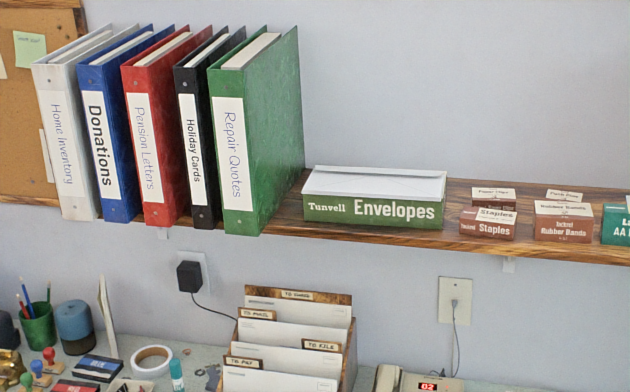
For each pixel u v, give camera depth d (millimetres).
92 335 1835
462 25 1351
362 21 1397
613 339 1536
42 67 1273
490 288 1562
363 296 1655
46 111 1308
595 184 1409
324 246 1627
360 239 1303
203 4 1466
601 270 1479
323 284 1670
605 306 1510
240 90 1192
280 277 1693
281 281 1697
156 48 1355
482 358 1640
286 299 1656
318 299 1634
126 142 1343
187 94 1230
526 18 1317
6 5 1563
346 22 1406
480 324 1605
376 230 1302
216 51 1302
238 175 1260
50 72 1273
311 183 1331
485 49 1358
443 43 1374
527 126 1397
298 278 1681
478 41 1356
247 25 1460
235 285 1736
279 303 1659
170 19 1498
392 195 1274
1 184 1777
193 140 1264
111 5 1520
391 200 1290
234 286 1738
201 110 1248
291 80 1417
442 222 1292
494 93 1388
